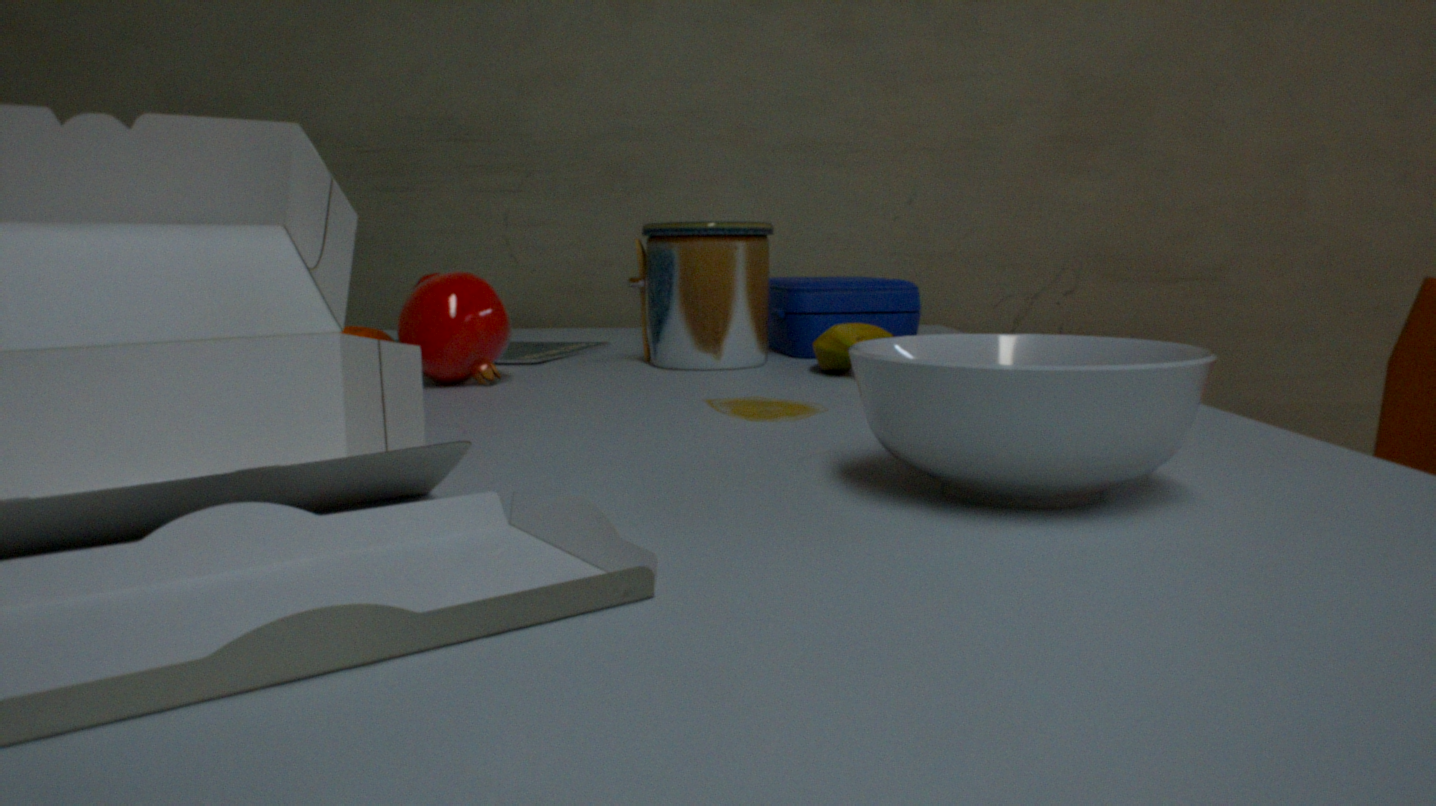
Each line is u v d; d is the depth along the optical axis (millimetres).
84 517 329
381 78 1406
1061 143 1431
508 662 255
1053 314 1466
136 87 1403
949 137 1428
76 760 204
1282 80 1421
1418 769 194
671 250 885
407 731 218
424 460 391
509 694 236
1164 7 1405
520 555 344
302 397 499
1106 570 324
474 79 1408
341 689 239
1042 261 1455
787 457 510
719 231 870
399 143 1419
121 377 449
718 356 890
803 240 1446
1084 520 385
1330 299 1467
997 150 1431
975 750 207
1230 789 190
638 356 1026
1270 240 1454
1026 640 266
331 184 502
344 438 515
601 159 1426
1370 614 280
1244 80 1421
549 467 491
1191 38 1411
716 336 887
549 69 1408
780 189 1435
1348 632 267
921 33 1407
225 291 503
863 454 516
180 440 467
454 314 770
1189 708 224
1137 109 1425
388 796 191
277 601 298
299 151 538
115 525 346
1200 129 1430
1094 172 1437
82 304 459
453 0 1392
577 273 1449
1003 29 1407
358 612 245
